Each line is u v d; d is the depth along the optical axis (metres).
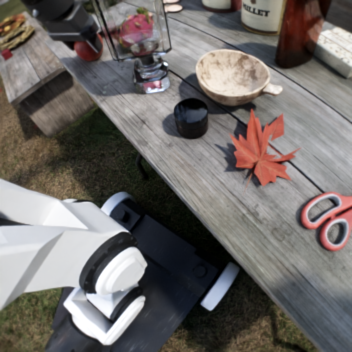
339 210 0.268
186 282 0.764
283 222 0.284
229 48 0.459
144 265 0.496
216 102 0.391
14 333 0.886
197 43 0.480
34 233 0.224
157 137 0.371
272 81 0.398
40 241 0.218
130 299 0.639
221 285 0.738
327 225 0.262
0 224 0.263
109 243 0.374
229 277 0.753
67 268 0.318
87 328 0.598
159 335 0.710
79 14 0.363
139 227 0.879
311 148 0.326
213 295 0.735
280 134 0.343
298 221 0.281
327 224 0.262
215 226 0.295
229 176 0.324
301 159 0.320
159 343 0.697
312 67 0.407
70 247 0.301
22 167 1.354
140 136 0.376
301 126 0.346
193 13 0.557
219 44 0.470
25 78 1.054
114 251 0.382
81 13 0.367
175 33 0.513
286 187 0.304
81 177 1.245
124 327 0.642
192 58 0.455
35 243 0.210
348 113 0.346
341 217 0.262
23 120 1.565
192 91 0.408
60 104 1.297
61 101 1.287
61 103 1.297
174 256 0.813
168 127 0.377
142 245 0.846
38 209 0.337
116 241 0.381
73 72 0.497
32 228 0.230
